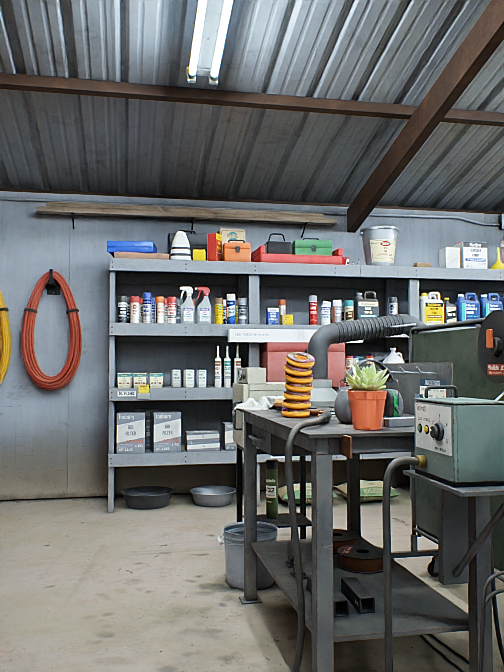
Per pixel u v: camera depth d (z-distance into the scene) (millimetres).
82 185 5246
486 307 5219
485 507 1920
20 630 2566
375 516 4493
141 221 5303
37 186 5184
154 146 4723
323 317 4982
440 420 1647
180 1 3474
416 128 4299
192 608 2795
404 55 3920
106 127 4477
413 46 3849
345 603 2039
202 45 3569
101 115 4343
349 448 1758
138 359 5253
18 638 2490
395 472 5532
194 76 3737
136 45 3733
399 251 5722
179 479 5276
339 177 5278
